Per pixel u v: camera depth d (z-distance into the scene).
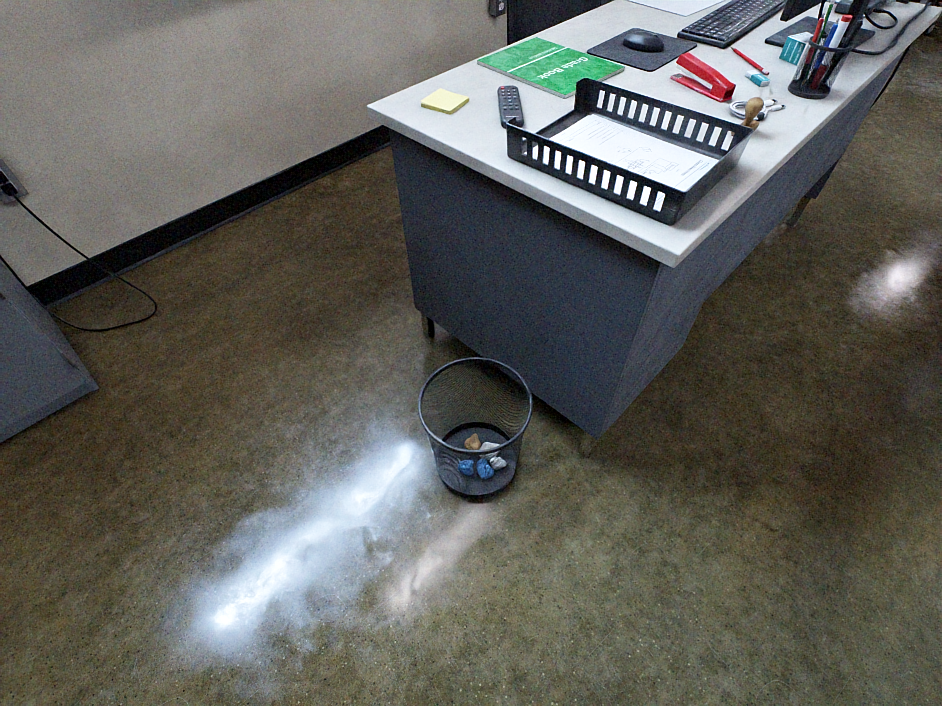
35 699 1.013
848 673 1.016
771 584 1.127
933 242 1.894
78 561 1.189
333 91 2.105
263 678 1.029
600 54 1.226
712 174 0.787
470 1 2.368
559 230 0.914
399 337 1.633
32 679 1.036
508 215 0.990
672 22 1.374
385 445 1.375
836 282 1.762
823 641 1.053
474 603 1.113
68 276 1.747
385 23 2.112
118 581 1.158
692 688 1.004
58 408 1.470
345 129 2.244
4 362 1.276
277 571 1.165
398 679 1.024
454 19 2.356
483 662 1.040
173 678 1.032
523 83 1.134
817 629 1.068
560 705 0.990
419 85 1.138
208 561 1.183
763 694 0.996
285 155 2.101
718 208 0.809
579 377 1.134
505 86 1.085
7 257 1.596
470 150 0.944
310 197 2.172
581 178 0.841
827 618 1.081
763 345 1.581
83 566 1.181
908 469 1.300
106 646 1.072
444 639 1.069
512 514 1.243
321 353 1.595
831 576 1.135
